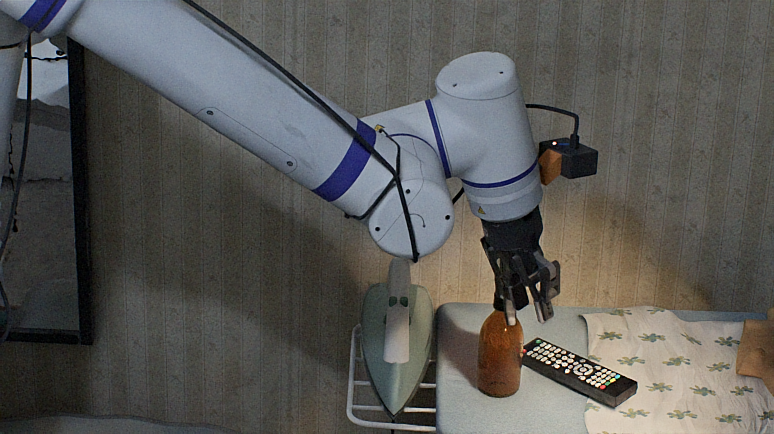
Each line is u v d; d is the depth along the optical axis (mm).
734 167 2878
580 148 2310
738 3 2759
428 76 2827
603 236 2938
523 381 2654
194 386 3084
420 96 2842
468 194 2252
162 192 2927
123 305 3020
